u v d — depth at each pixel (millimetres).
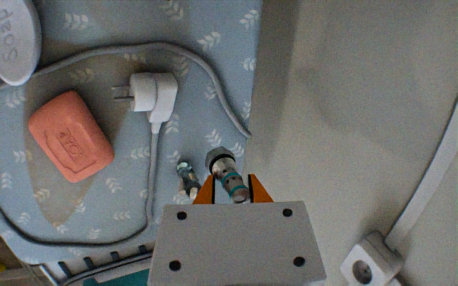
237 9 254
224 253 137
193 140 327
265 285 120
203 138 331
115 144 284
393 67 262
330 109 382
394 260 281
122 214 344
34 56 171
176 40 249
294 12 396
